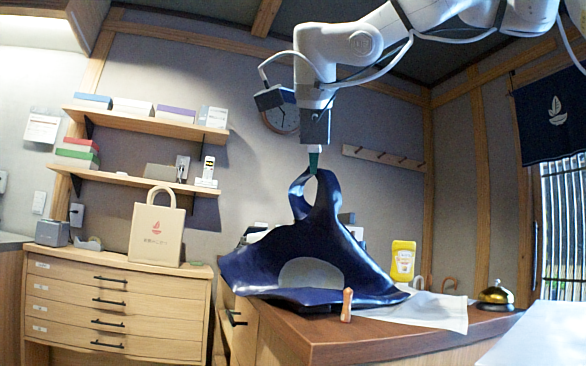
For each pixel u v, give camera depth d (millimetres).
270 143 1750
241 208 1638
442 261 1896
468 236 1720
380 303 542
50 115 1360
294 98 524
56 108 1376
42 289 1003
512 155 1480
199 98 1655
